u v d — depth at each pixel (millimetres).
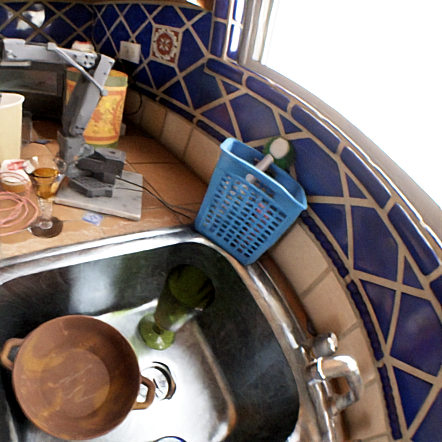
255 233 311
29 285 381
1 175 446
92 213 433
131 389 374
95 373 428
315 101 153
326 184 205
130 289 471
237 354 388
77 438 326
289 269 347
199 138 466
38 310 442
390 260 104
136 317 509
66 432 348
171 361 457
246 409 363
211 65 305
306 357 256
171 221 426
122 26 467
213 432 381
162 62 438
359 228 161
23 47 221
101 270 400
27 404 371
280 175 281
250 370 359
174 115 509
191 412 406
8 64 534
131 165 529
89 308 483
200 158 492
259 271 365
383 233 108
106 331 421
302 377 261
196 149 491
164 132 574
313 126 171
